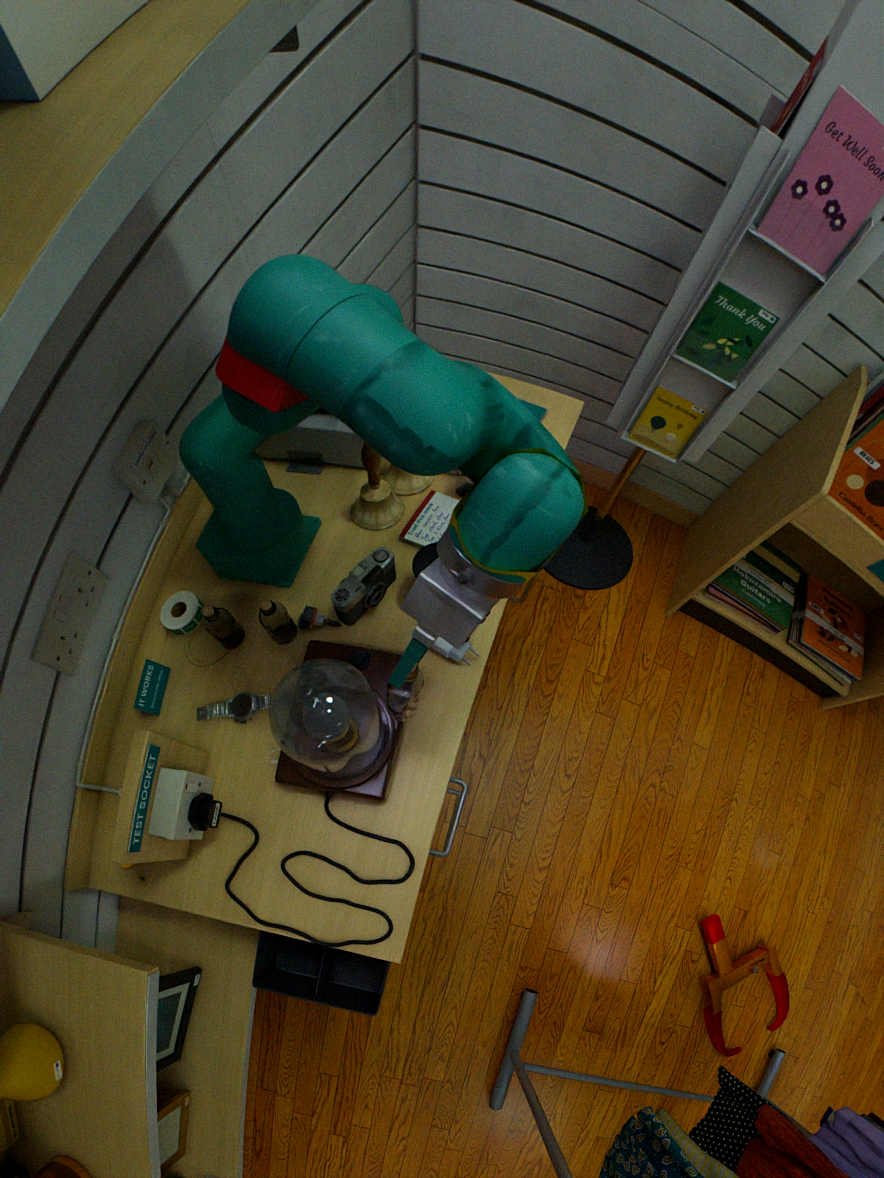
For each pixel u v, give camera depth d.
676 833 1.592
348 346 0.117
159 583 0.459
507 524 0.233
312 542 0.496
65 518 0.245
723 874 1.665
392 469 0.451
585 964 1.673
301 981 0.771
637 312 0.431
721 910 1.704
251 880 0.629
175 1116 0.786
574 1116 1.846
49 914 0.512
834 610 1.190
